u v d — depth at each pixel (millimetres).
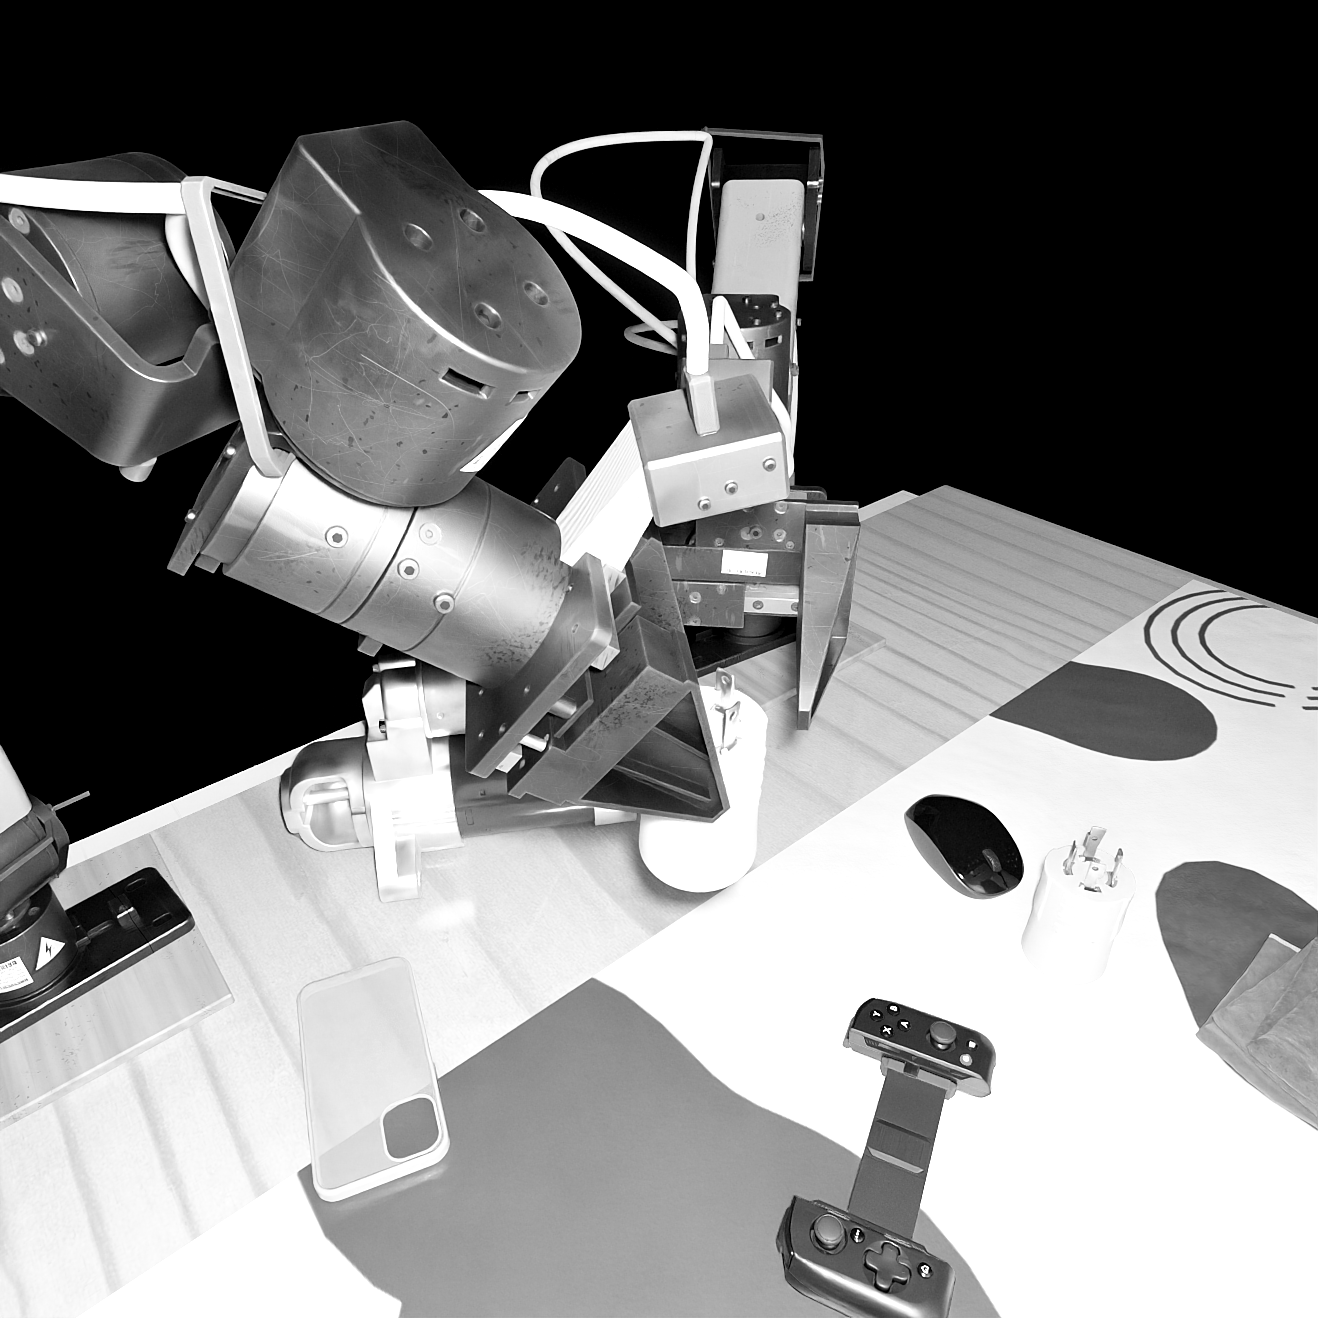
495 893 691
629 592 299
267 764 825
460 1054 583
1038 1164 517
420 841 693
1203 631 956
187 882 708
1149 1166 514
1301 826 725
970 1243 484
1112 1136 529
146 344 267
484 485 297
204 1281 479
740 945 645
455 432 227
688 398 278
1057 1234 487
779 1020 596
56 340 243
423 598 279
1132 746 809
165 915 658
